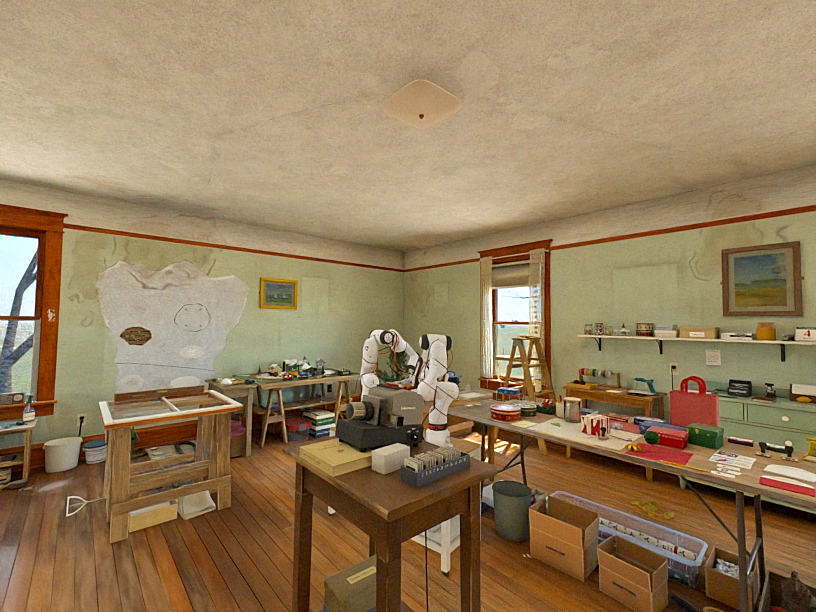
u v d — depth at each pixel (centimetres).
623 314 389.7
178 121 237.6
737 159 285.4
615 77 191.7
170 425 419.2
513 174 314.6
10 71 193.8
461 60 179.8
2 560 215.2
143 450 393.9
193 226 440.5
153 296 412.8
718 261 334.1
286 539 234.1
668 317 360.3
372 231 513.5
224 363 458.7
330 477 98.7
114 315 390.3
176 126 243.7
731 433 290.9
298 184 341.9
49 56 182.1
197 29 163.2
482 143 261.2
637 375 378.1
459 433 451.3
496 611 177.9
